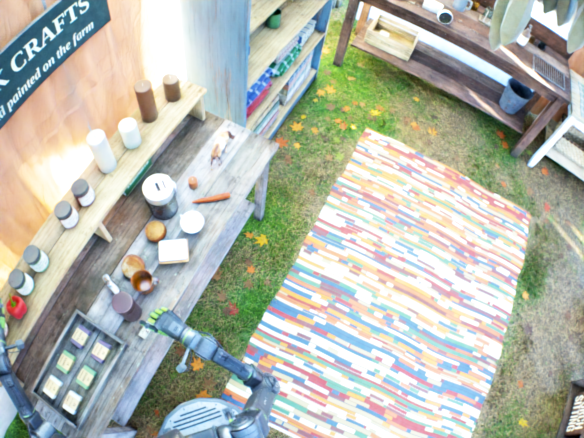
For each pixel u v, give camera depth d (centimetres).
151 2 153.3
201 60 188.1
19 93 106.2
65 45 115.7
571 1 26.7
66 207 136.6
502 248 278.4
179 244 165.6
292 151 287.8
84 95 146.8
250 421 110.2
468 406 226.6
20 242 144.3
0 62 91.0
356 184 283.2
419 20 262.2
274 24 215.8
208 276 219.2
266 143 196.6
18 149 123.4
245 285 242.0
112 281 147.9
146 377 191.5
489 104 308.4
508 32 26.5
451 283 260.9
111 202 151.1
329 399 220.1
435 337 243.7
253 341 228.9
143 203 174.5
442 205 286.0
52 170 148.7
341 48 314.7
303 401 217.8
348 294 248.4
